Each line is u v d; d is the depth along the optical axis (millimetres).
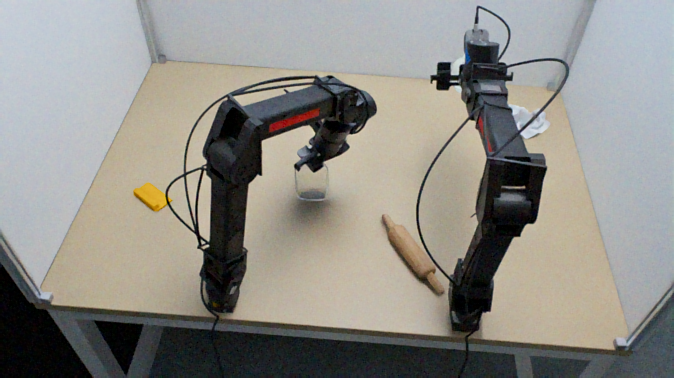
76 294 1202
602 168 1378
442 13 1573
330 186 1430
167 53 1736
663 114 1115
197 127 1558
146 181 1421
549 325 1191
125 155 1478
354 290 1232
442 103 1661
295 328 1187
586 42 1541
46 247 1224
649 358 2038
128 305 1189
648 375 1995
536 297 1236
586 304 1228
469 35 1154
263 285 1232
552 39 1609
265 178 1441
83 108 1340
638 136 1210
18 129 1094
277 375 1950
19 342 1986
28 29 1102
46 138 1193
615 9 1372
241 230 1064
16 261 1093
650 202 1139
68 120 1276
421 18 1589
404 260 1288
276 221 1350
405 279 1255
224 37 1680
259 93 1663
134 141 1513
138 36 1625
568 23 1569
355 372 1966
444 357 2014
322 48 1684
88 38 1338
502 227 928
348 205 1391
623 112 1288
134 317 1221
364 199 1405
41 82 1159
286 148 1515
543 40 1613
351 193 1417
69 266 1248
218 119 943
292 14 1608
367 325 1177
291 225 1344
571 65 1641
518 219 894
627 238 1224
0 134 1041
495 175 869
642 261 1153
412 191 1428
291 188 1421
